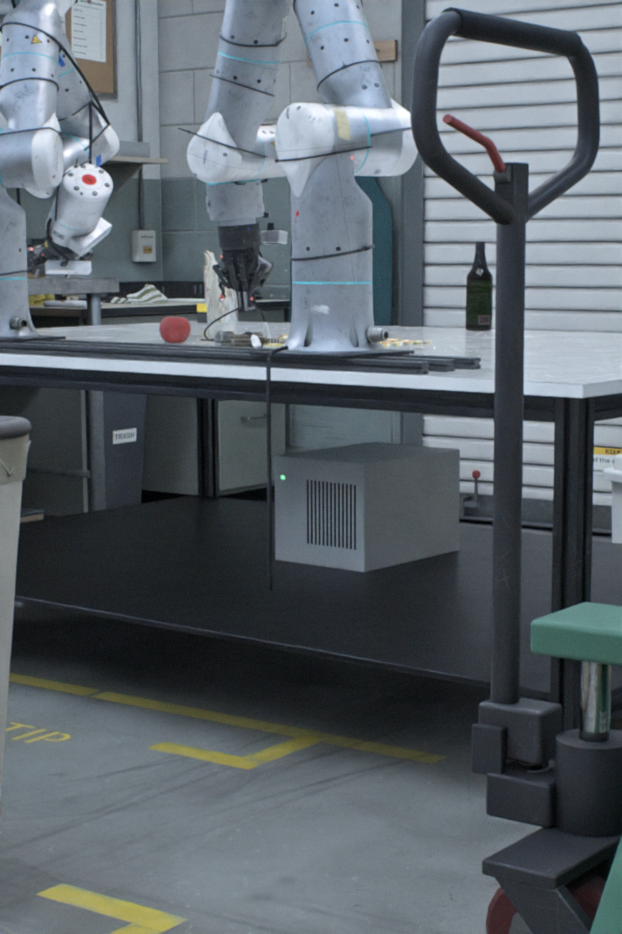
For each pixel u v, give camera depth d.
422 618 3.036
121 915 2.235
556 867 1.858
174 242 6.101
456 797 2.716
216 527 4.040
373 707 3.252
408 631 2.933
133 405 5.296
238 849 2.483
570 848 1.916
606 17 4.994
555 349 3.192
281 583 3.359
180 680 3.460
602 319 5.124
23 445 2.087
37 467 5.068
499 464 1.985
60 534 3.948
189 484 5.636
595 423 5.192
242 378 2.759
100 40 5.789
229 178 2.957
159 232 6.125
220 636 2.928
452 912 2.245
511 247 1.943
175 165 6.054
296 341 2.704
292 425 5.909
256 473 5.732
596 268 5.121
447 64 5.330
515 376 1.966
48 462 5.174
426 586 3.325
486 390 2.472
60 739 3.040
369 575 3.439
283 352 2.718
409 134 2.702
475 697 3.322
